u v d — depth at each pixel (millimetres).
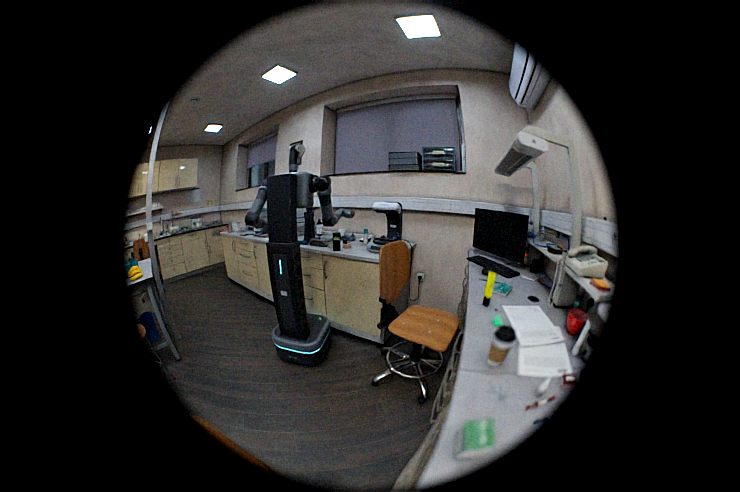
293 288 1261
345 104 2137
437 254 1888
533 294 777
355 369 1377
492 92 1283
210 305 1978
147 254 1512
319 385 1178
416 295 2058
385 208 1554
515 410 236
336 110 2277
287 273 1240
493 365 404
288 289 1265
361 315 1616
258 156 3164
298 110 2303
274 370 1247
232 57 847
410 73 1589
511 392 296
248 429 634
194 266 2796
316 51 1185
